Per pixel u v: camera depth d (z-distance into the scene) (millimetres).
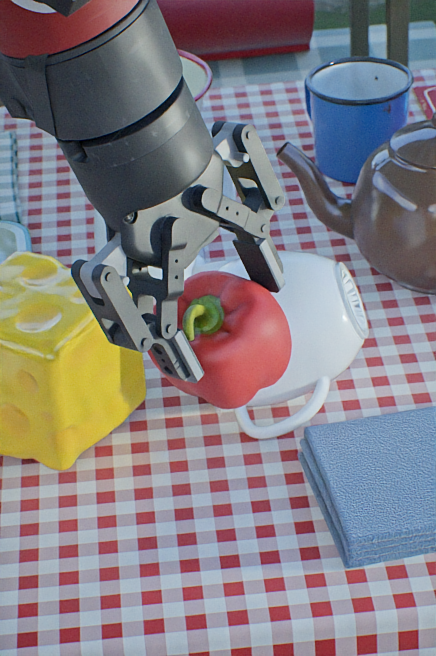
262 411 1113
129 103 791
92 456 1080
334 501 993
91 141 813
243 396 932
